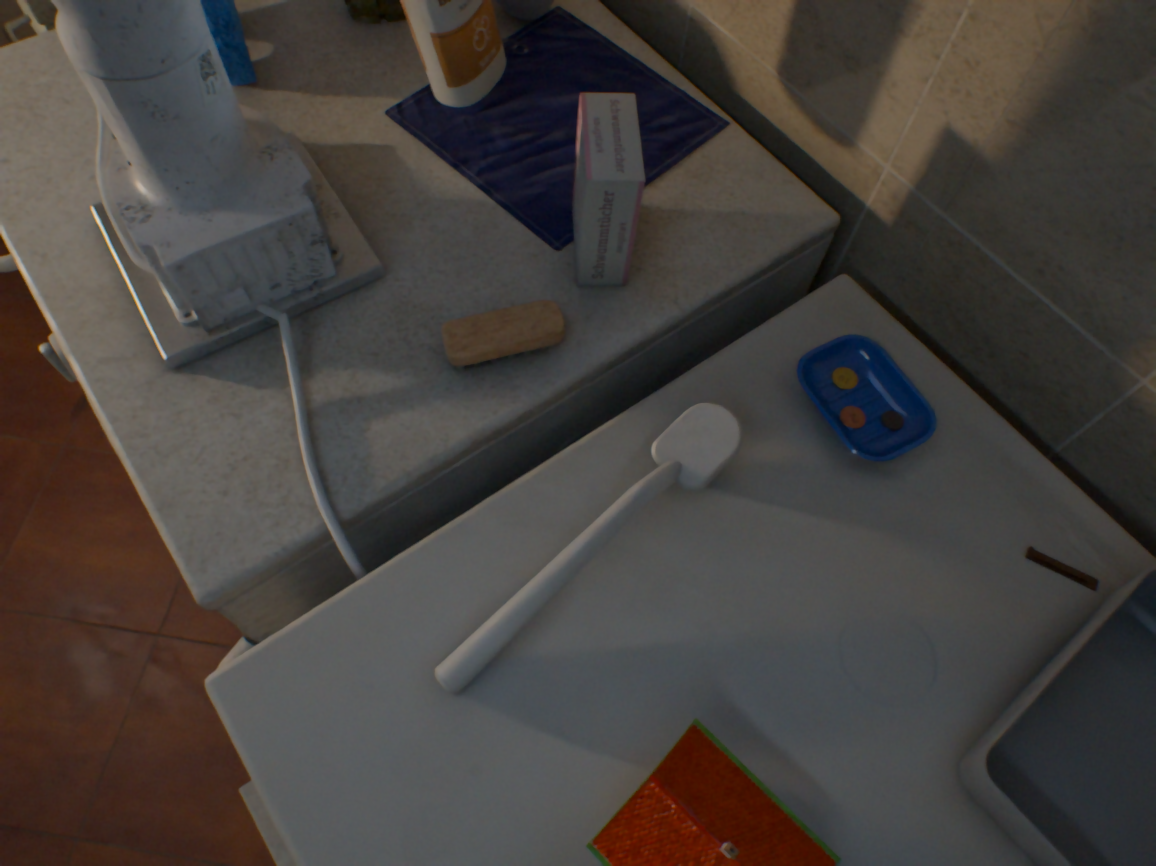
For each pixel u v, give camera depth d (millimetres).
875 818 465
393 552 638
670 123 734
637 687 493
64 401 1517
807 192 702
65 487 1436
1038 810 469
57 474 1447
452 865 444
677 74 767
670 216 682
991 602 530
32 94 714
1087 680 506
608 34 790
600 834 418
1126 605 529
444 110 728
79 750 1236
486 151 706
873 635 516
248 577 522
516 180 692
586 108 571
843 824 463
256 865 1176
